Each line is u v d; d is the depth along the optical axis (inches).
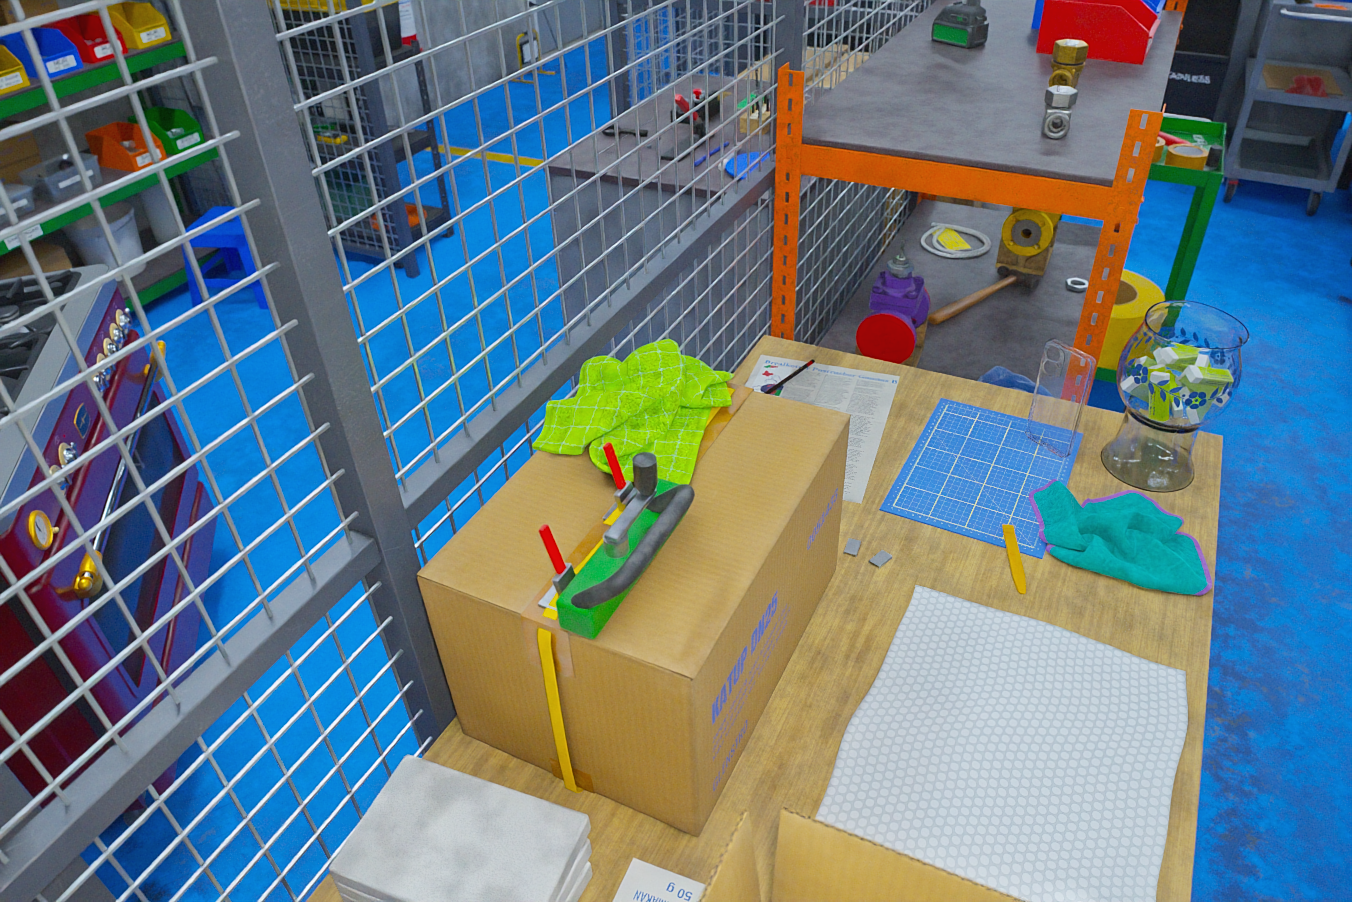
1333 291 135.68
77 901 28.73
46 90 20.44
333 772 35.76
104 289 76.55
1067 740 38.49
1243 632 85.29
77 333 69.81
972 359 76.06
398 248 147.46
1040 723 39.21
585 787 36.66
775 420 40.03
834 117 60.51
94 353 72.23
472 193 176.16
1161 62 68.80
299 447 30.08
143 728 27.45
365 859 32.49
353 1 123.44
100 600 24.81
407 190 31.63
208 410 120.93
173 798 75.48
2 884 23.55
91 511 66.09
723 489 36.56
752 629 34.25
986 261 89.84
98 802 25.63
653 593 32.26
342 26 127.58
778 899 24.86
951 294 84.84
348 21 133.77
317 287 28.22
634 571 28.96
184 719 27.81
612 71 41.62
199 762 29.37
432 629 35.07
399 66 29.82
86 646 61.20
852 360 62.67
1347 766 73.66
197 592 27.72
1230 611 87.39
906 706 40.25
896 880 22.29
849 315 82.41
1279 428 109.69
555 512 35.83
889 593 45.75
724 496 36.22
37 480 59.05
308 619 31.76
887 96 63.70
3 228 120.71
